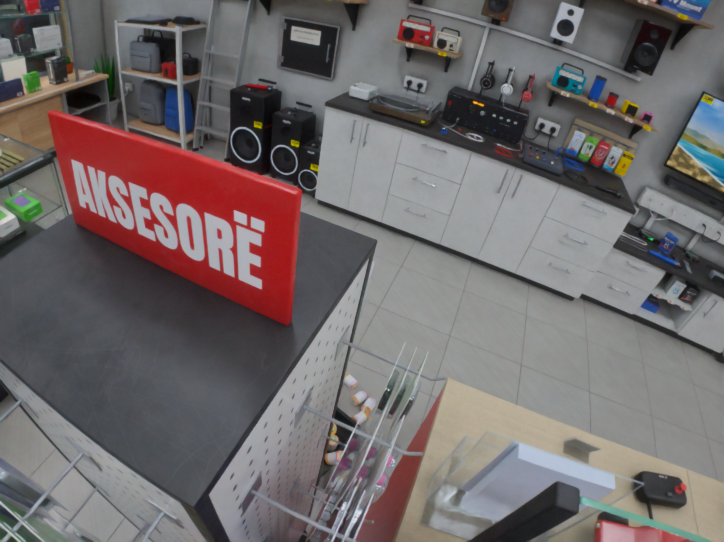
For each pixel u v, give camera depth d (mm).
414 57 2646
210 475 211
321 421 544
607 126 2396
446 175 2515
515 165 2283
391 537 590
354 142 2627
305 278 352
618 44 2075
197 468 212
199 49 3211
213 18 2919
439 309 2433
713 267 2472
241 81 3261
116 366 250
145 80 3385
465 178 2477
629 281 2490
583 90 2333
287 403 318
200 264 304
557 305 2668
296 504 650
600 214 2249
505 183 2391
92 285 300
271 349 288
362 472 383
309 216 428
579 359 2298
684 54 1929
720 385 2308
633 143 2363
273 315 304
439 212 2690
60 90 2785
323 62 2876
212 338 285
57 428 292
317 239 399
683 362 2432
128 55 3515
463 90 2599
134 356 259
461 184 2511
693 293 2397
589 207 2255
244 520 325
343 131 2609
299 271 358
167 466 209
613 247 2392
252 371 270
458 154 2404
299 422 396
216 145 3648
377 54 2728
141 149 257
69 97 3260
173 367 260
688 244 2554
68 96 3244
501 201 2469
